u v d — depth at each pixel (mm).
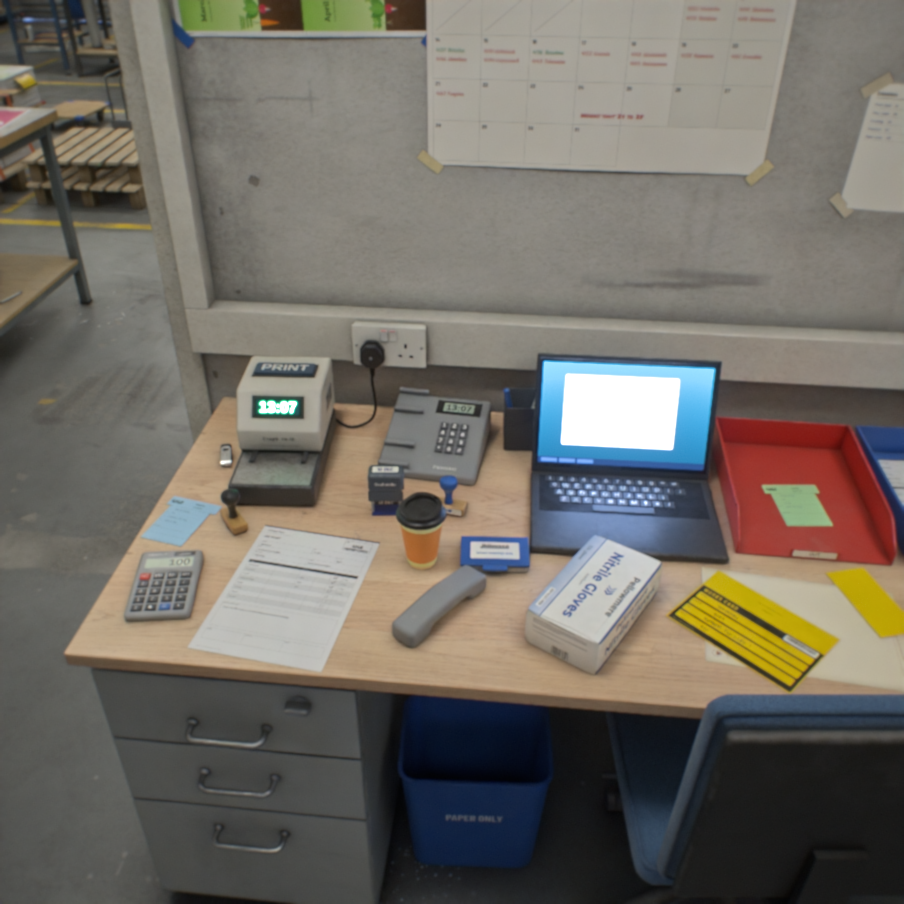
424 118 1557
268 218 1691
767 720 1024
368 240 1695
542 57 1477
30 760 2003
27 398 3344
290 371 1646
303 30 1492
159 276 4322
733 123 1506
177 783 1494
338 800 1473
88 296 4039
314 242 1709
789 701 1025
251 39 1513
